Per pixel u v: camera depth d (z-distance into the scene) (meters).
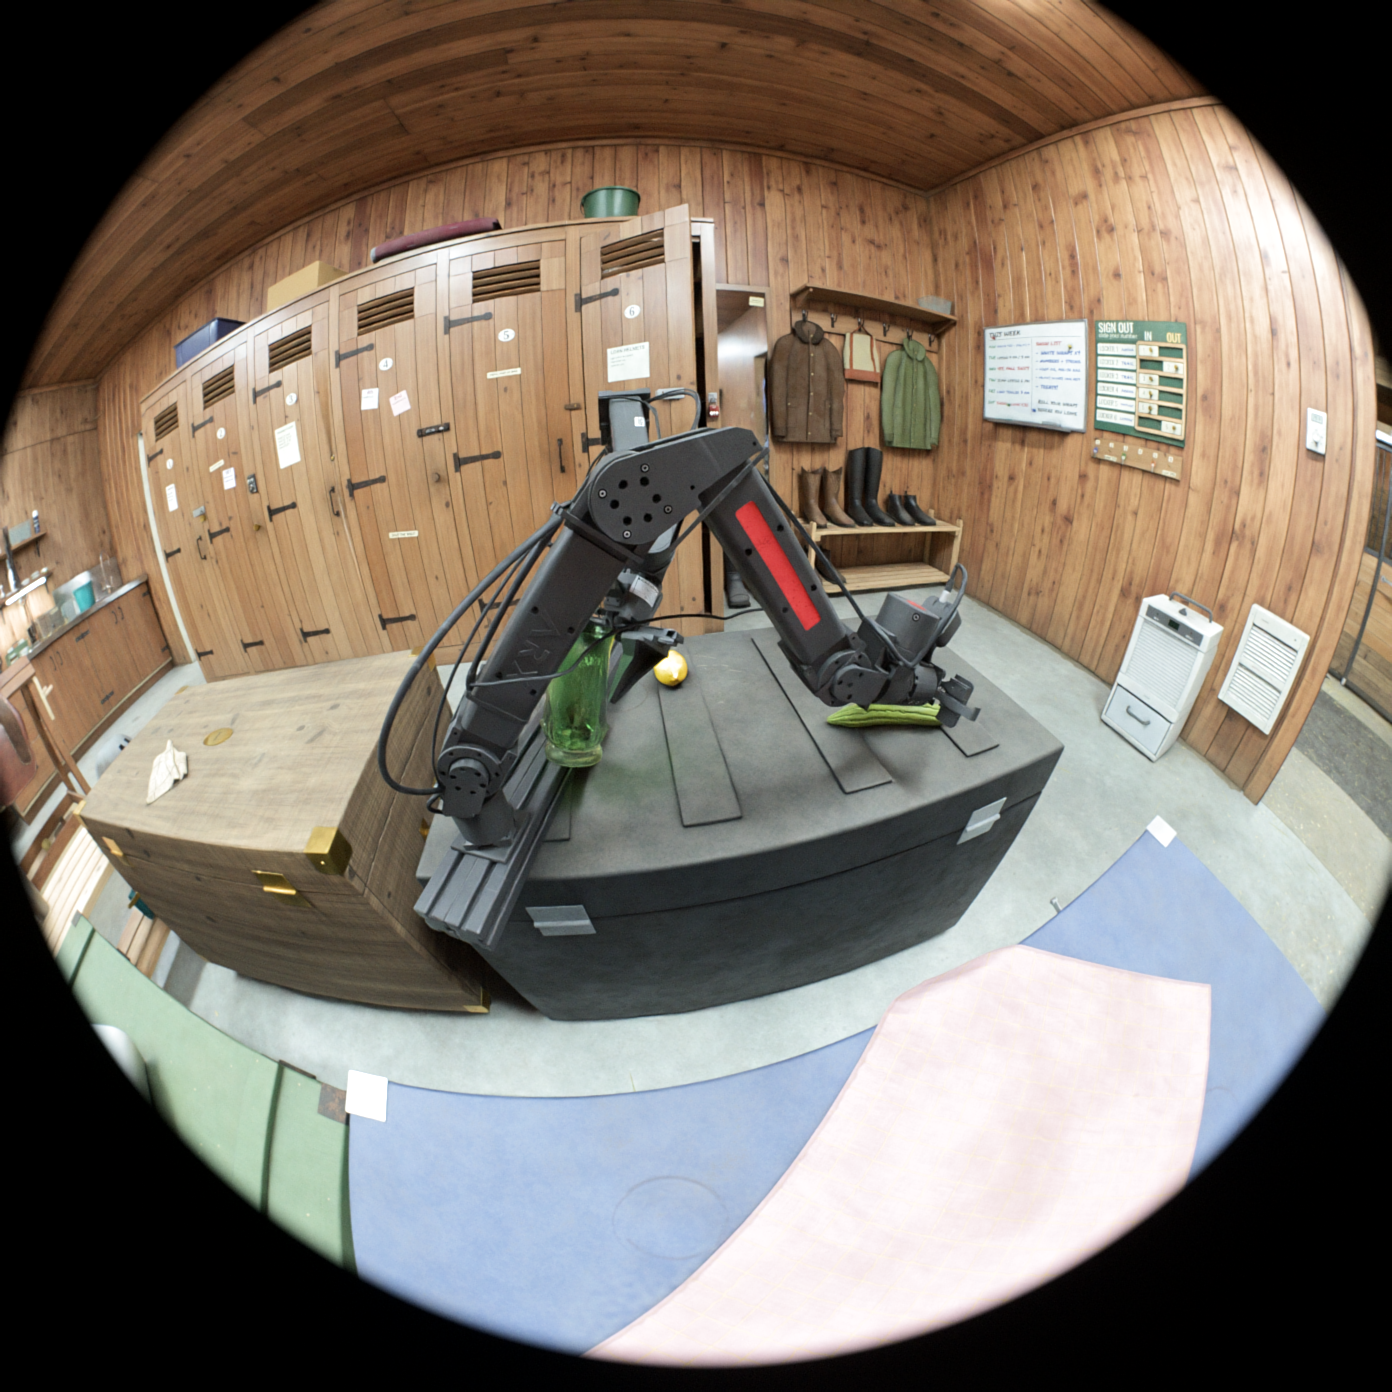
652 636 0.485
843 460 2.626
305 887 0.338
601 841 0.447
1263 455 0.590
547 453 1.725
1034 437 1.839
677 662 0.699
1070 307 1.297
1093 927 0.247
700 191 1.721
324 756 0.468
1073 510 1.693
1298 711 0.518
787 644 0.405
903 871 0.536
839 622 0.375
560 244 1.329
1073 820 0.975
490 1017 0.617
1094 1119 0.084
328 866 0.333
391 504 1.628
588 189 1.597
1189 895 0.217
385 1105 0.131
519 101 0.933
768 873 0.457
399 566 1.752
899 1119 0.154
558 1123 0.163
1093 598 1.647
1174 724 0.980
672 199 1.722
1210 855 0.632
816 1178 0.123
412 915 0.461
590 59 0.742
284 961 0.392
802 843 0.444
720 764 0.554
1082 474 1.583
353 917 0.377
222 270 0.944
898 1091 0.176
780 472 2.582
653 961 0.520
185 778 0.344
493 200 1.492
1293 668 0.539
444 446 1.599
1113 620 1.531
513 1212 0.084
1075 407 1.502
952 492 2.638
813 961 0.634
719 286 2.007
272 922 0.349
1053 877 0.826
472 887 0.330
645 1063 0.569
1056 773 1.168
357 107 0.502
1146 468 1.189
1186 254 0.545
